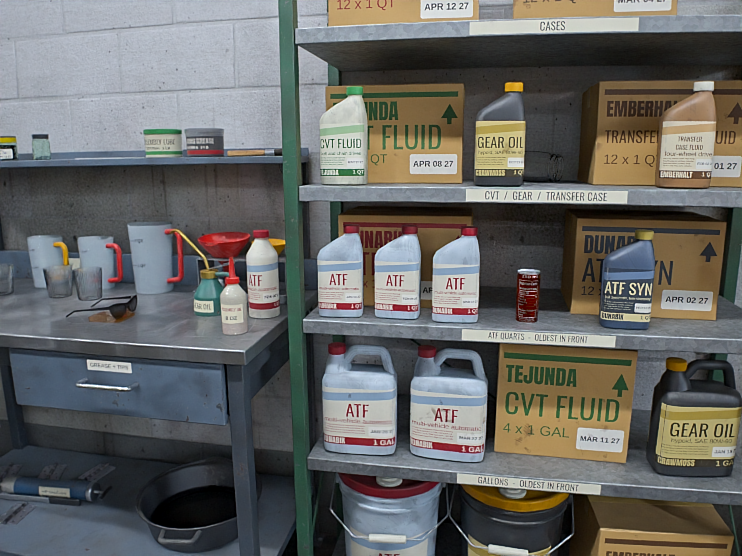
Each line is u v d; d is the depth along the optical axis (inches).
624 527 55.96
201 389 51.77
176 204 74.65
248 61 69.11
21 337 54.04
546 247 66.94
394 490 58.80
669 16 44.04
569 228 59.51
